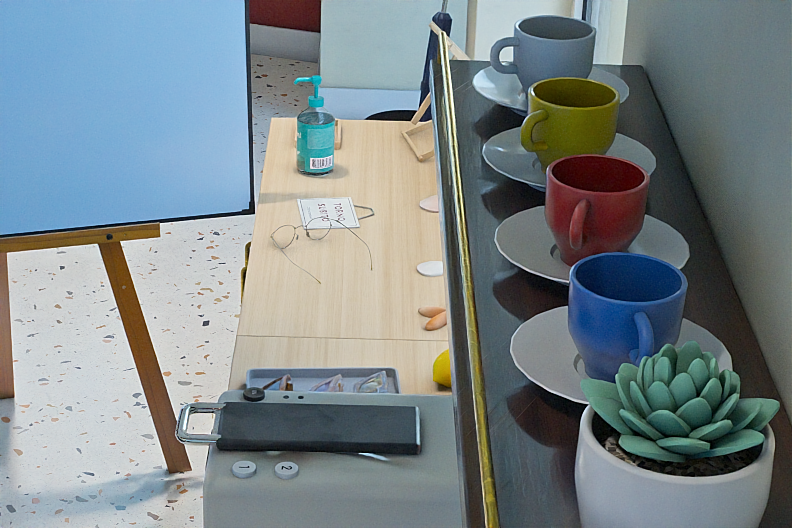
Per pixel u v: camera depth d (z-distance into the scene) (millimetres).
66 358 3693
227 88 3063
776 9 921
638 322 832
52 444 3380
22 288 3984
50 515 3161
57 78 2961
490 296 972
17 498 3207
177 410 3514
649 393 703
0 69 2925
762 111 947
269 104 5130
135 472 3300
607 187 1015
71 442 3390
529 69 1218
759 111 954
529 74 1219
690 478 686
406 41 4931
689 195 1113
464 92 1274
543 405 864
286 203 3122
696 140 1132
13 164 2987
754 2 974
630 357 846
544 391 877
